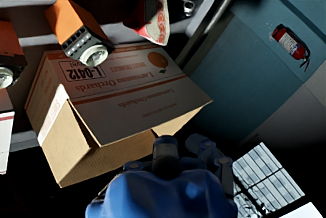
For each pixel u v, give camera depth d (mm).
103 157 557
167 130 641
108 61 543
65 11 410
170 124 634
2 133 370
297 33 2220
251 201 2722
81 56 391
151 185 129
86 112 410
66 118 427
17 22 419
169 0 591
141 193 123
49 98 478
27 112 569
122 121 415
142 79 536
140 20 528
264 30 2530
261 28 2559
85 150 374
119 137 381
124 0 515
